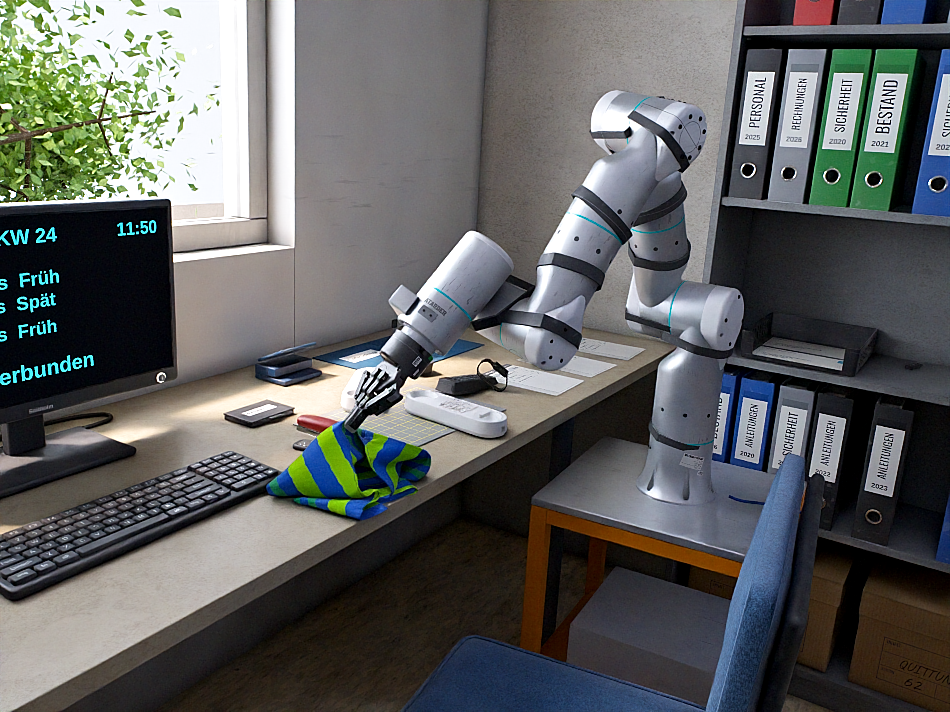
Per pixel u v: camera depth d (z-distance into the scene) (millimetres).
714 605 1820
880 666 1918
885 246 1999
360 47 2036
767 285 2164
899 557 1833
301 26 1863
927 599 1880
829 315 2097
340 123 2026
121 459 1366
